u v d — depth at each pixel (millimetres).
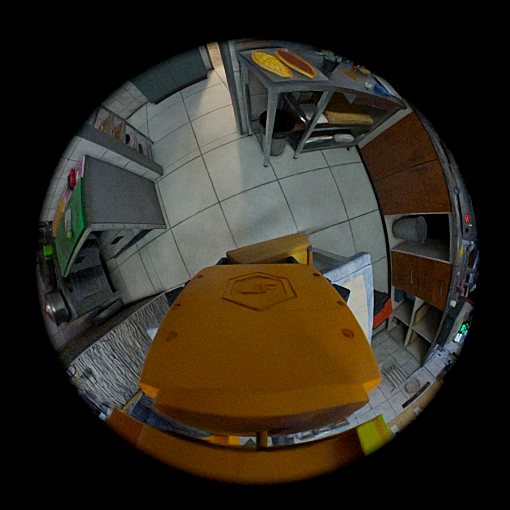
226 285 78
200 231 1261
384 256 1286
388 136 539
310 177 1140
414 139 334
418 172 469
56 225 328
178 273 1351
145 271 1355
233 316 51
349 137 828
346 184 1137
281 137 773
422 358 673
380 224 1208
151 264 1335
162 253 1308
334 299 62
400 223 965
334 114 559
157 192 1168
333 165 1098
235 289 74
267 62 205
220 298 64
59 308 443
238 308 56
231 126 1020
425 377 458
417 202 605
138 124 914
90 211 412
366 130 661
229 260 169
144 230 1040
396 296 1232
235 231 1260
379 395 722
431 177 373
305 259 190
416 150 378
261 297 66
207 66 634
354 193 1152
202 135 1038
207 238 1275
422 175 446
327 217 1218
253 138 1058
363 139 823
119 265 1347
